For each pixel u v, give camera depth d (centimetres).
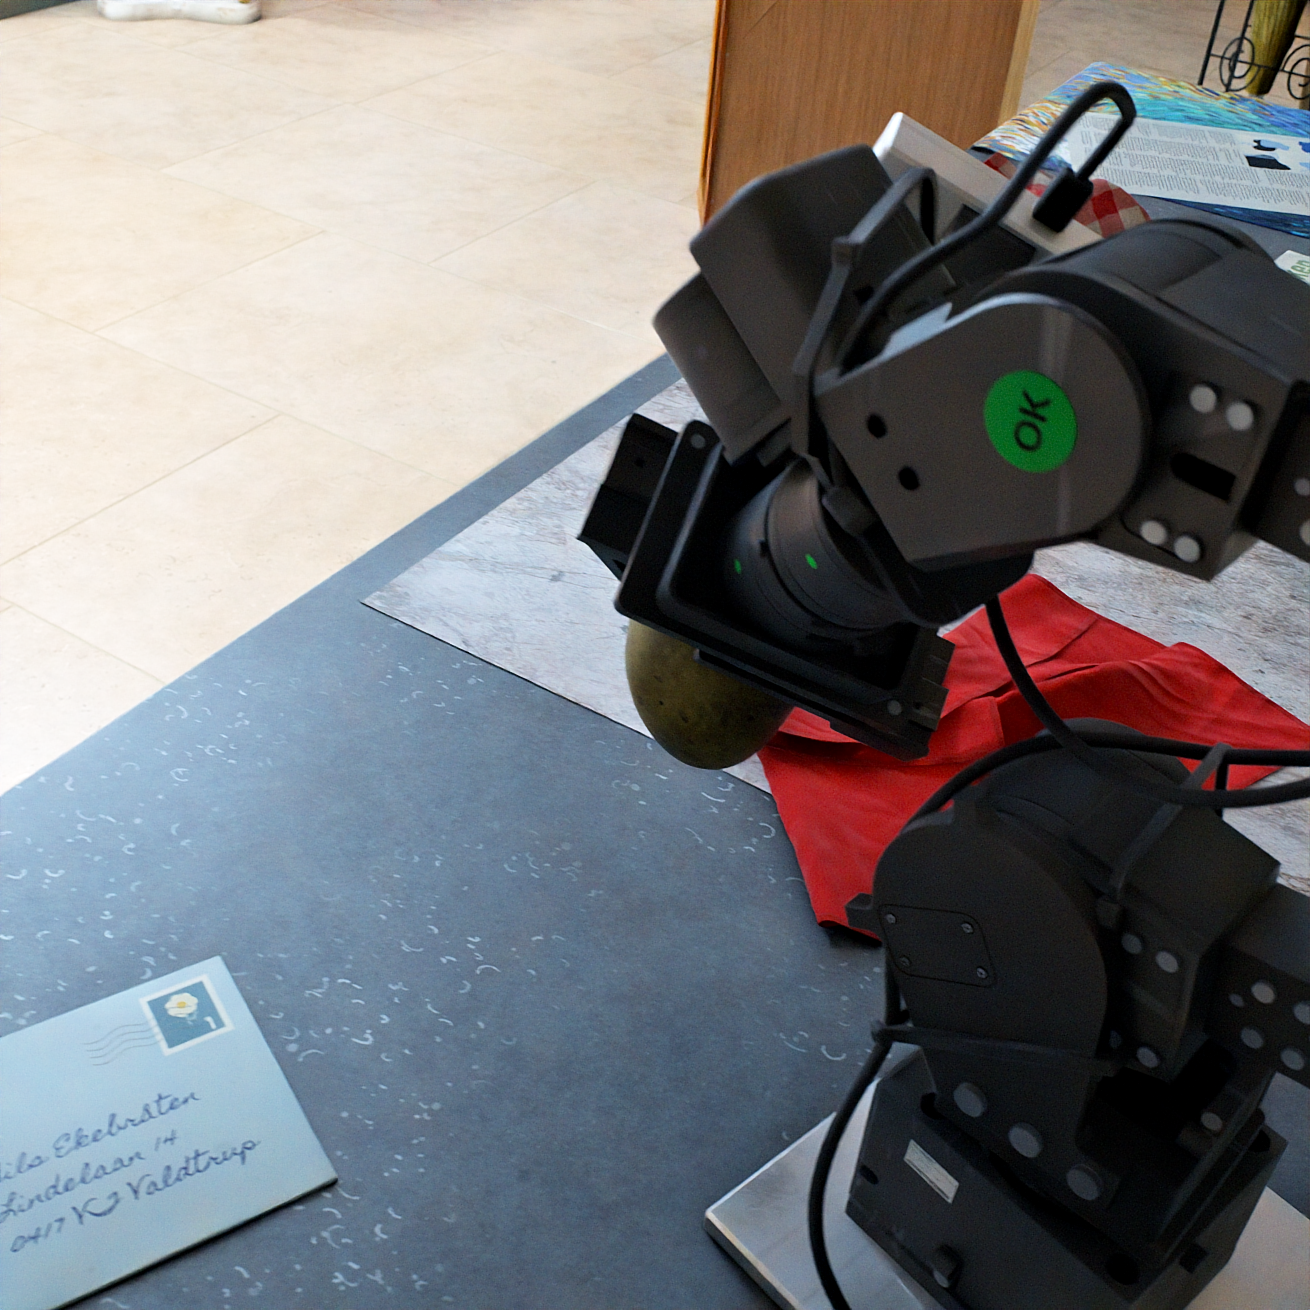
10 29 400.2
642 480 53.2
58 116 353.0
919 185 42.8
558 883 65.9
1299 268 125.7
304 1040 58.5
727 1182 54.9
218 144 346.3
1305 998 39.4
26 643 201.3
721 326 42.6
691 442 52.1
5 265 289.7
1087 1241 45.4
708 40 436.3
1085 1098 42.7
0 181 321.0
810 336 39.0
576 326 286.4
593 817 69.2
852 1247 52.1
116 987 59.9
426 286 295.5
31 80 370.8
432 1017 59.8
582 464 93.4
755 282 41.0
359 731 72.8
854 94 287.6
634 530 53.7
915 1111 48.6
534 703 75.3
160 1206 52.4
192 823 67.2
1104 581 87.3
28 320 272.8
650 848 67.9
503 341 279.5
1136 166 142.6
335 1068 57.6
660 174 351.1
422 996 60.6
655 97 393.7
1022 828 41.9
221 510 229.3
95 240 301.3
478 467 244.2
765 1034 60.3
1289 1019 40.0
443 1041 58.9
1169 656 80.7
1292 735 77.2
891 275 41.3
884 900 45.0
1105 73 164.4
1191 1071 48.1
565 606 81.7
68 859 65.0
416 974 61.4
